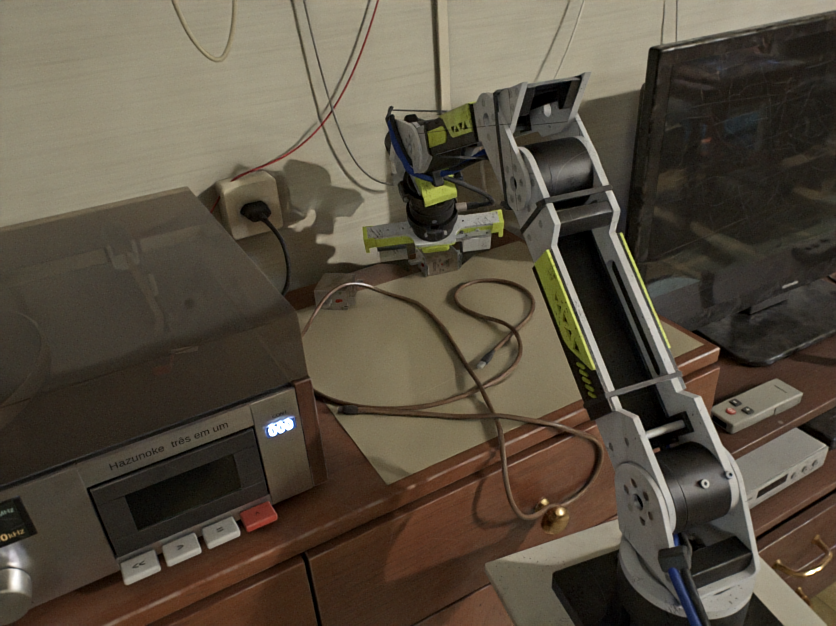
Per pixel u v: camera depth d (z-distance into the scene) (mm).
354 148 982
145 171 857
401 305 931
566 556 626
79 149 811
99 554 552
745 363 1098
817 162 1056
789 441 1225
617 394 510
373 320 902
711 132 916
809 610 567
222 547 598
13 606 509
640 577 505
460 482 679
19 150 782
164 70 819
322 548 621
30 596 515
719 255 1041
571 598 572
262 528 613
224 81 857
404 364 813
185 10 803
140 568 558
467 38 995
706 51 850
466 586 749
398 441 699
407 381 784
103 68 788
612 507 829
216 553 593
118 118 817
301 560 611
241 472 583
